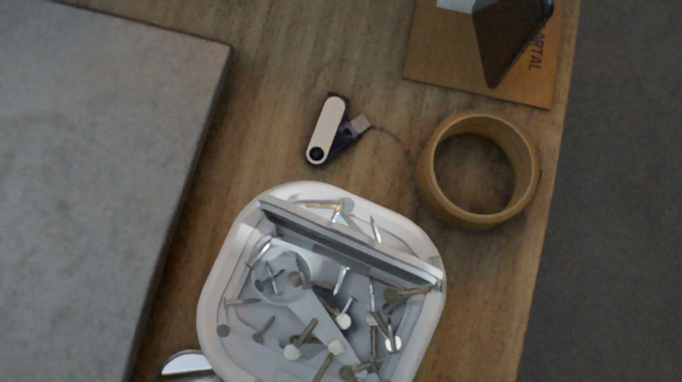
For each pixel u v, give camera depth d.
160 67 0.562
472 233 0.596
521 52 0.523
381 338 0.435
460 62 0.618
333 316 0.432
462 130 0.600
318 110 0.609
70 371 0.518
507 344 0.581
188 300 0.577
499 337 0.582
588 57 1.569
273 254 0.437
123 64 0.561
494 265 0.592
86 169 0.545
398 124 0.609
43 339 0.522
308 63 0.615
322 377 0.419
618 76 1.565
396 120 0.610
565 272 1.483
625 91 1.559
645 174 1.528
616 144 1.537
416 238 0.429
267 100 0.608
